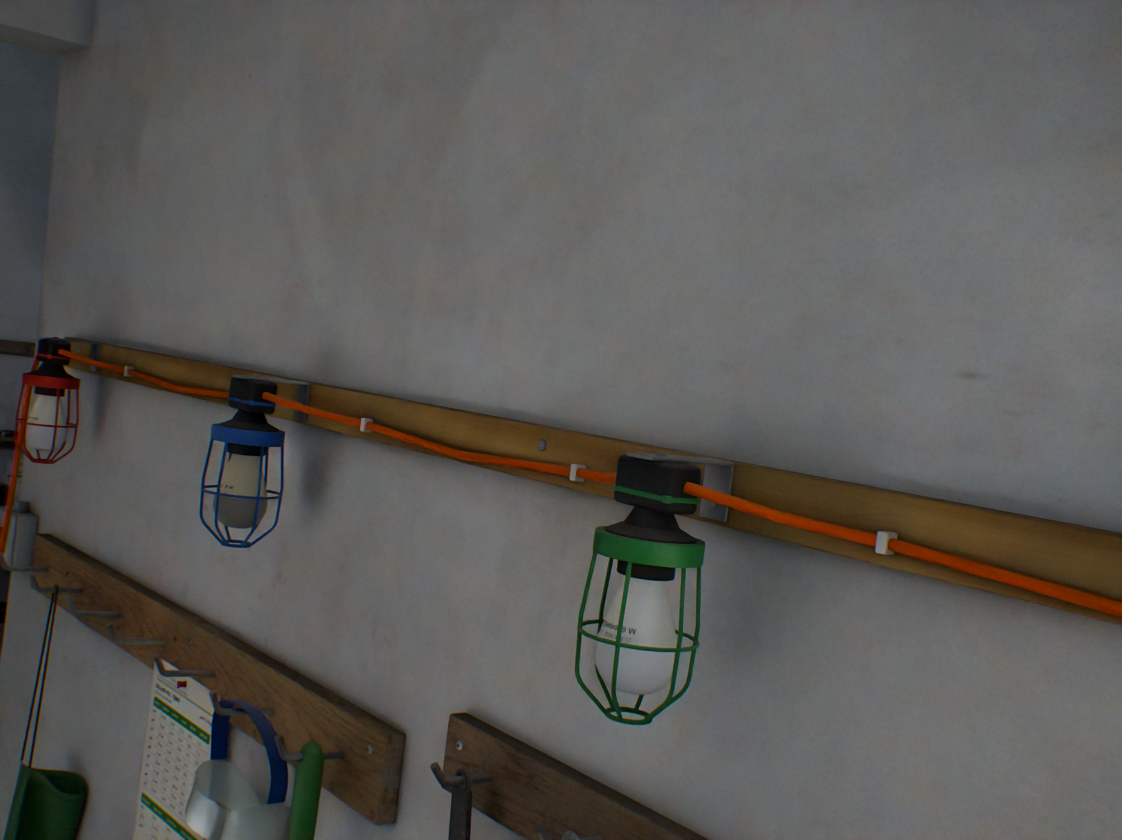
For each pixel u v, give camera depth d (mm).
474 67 1319
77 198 2250
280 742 1342
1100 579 747
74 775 2043
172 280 1905
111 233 2113
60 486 2226
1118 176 777
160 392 1914
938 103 877
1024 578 773
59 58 7123
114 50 2147
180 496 1832
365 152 1484
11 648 2364
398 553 1373
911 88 895
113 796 1940
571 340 1167
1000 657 814
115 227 2100
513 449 1191
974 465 836
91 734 2029
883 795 876
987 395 833
